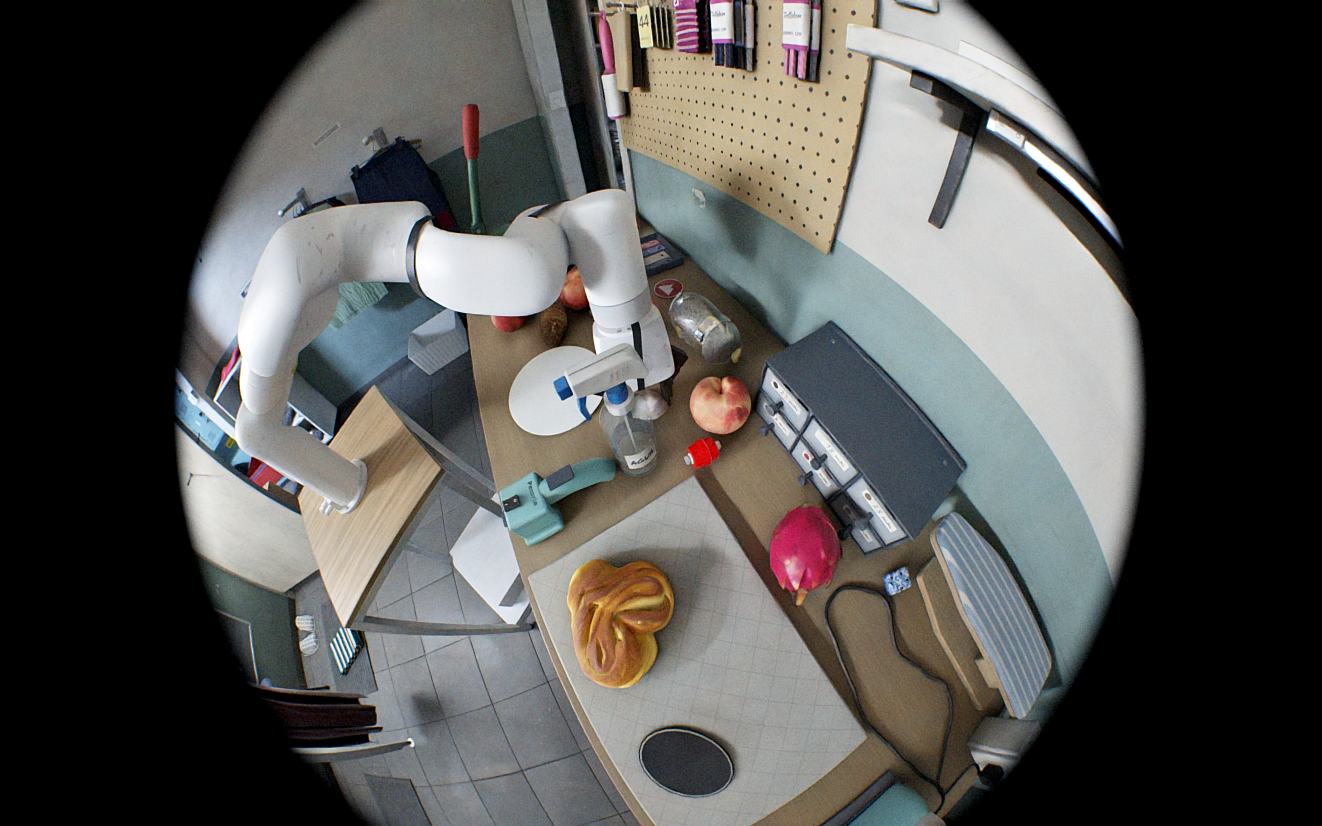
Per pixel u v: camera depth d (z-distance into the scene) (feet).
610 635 1.012
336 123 2.388
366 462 1.730
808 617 1.131
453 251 0.696
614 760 0.858
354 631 3.194
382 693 2.810
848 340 1.375
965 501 1.034
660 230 2.738
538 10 2.537
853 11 0.464
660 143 1.906
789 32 0.639
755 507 1.416
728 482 1.494
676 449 1.612
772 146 1.163
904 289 1.006
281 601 2.977
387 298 5.269
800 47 0.655
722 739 0.883
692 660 1.069
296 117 1.667
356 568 1.325
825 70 0.722
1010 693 0.480
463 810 1.942
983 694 0.677
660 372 1.407
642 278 1.081
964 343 0.845
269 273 0.444
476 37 2.863
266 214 2.286
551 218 0.918
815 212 1.170
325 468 1.328
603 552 1.332
